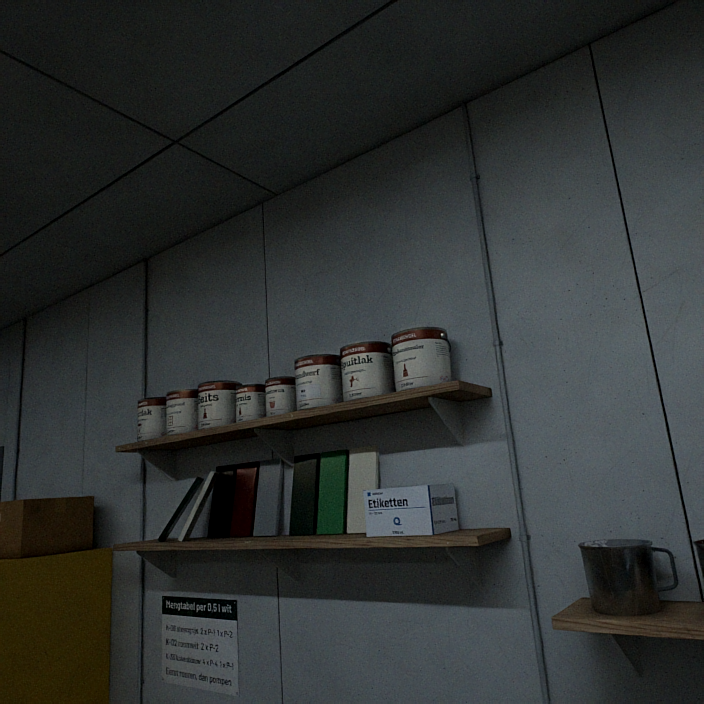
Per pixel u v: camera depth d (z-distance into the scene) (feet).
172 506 7.451
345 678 5.538
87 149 5.938
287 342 6.669
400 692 5.179
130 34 4.550
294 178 6.773
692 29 4.552
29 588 7.108
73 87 5.065
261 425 5.798
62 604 7.378
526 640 4.603
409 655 5.181
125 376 8.539
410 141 6.046
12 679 6.767
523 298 5.048
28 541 7.339
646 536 4.214
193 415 6.800
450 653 4.958
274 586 6.235
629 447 4.369
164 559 7.123
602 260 4.696
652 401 4.323
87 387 9.127
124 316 8.799
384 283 5.969
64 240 7.853
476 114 5.615
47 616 7.208
